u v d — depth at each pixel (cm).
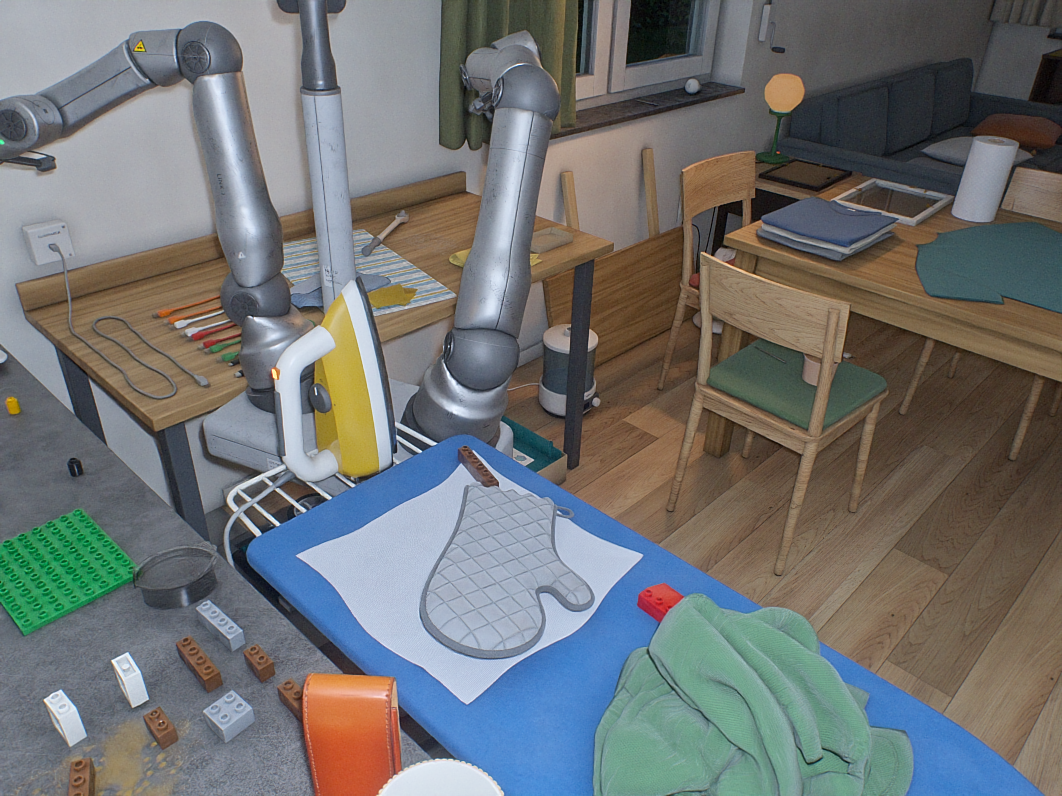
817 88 415.9
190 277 200.2
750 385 224.7
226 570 96.3
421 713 83.1
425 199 252.4
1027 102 488.0
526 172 118.9
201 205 206.2
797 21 377.6
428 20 233.7
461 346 121.0
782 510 252.6
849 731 71.7
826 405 203.3
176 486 161.7
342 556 101.6
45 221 181.8
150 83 125.5
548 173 294.6
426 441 126.9
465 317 121.0
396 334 182.4
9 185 174.1
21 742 76.5
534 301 316.6
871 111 405.6
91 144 182.6
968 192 254.0
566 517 107.7
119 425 212.7
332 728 62.6
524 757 79.0
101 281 191.3
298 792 73.1
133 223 195.7
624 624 93.7
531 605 89.0
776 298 194.5
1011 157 246.3
